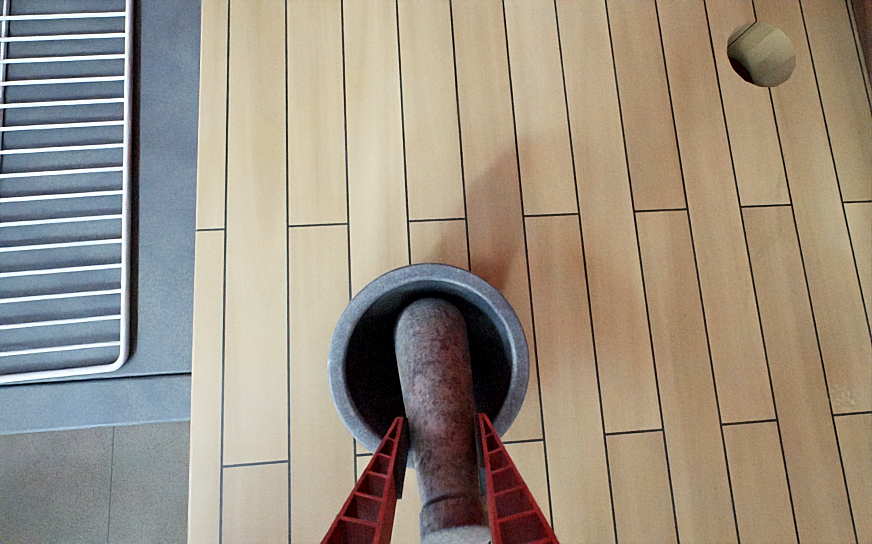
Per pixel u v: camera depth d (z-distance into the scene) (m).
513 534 0.115
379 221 0.274
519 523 0.115
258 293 0.262
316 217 0.271
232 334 0.257
